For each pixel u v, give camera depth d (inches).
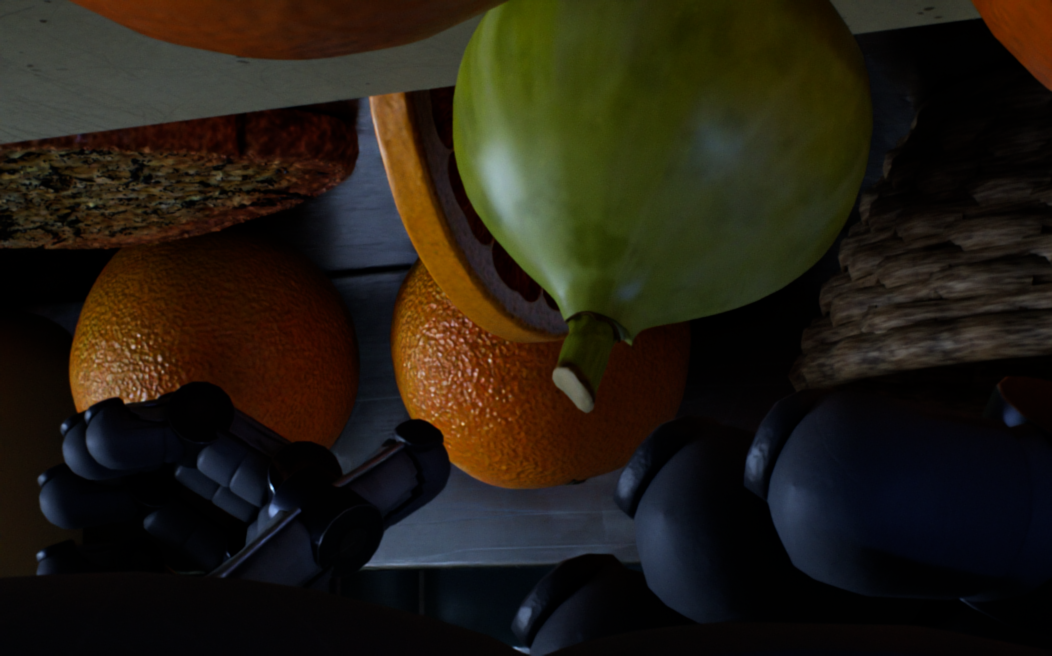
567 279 11.45
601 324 11.32
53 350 27.74
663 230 11.29
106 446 19.41
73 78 14.93
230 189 20.59
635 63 11.25
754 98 11.27
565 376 11.03
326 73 14.88
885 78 18.44
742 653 3.22
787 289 25.82
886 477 5.42
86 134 18.31
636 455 6.18
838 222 11.79
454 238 16.50
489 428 22.83
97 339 24.05
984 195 17.29
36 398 27.34
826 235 11.75
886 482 5.42
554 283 11.51
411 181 16.33
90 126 16.39
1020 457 5.64
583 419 22.74
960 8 13.48
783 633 3.32
